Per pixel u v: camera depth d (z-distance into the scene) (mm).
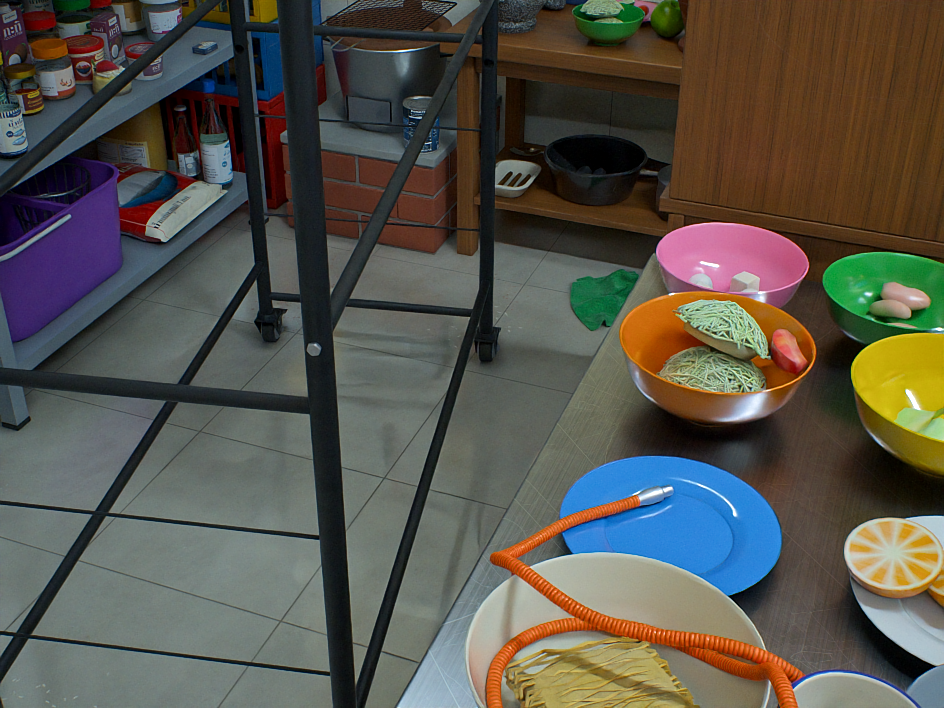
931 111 1205
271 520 2191
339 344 2693
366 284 2921
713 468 1000
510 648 791
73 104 2535
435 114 1703
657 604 821
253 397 1252
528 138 3310
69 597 2023
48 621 1976
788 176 1292
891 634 844
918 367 1087
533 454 2360
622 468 1001
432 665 839
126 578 2062
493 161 2363
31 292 2425
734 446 1052
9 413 2398
